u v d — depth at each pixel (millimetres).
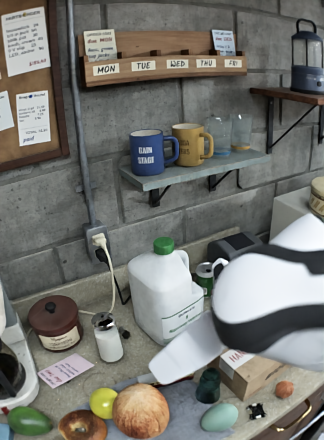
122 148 823
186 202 992
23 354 696
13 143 664
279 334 224
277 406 586
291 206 969
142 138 716
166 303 705
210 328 429
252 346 238
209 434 544
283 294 226
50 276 858
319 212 888
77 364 709
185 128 834
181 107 862
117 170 845
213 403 615
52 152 714
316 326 203
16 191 725
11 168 677
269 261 252
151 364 384
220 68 806
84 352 760
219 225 1100
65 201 801
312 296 208
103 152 802
